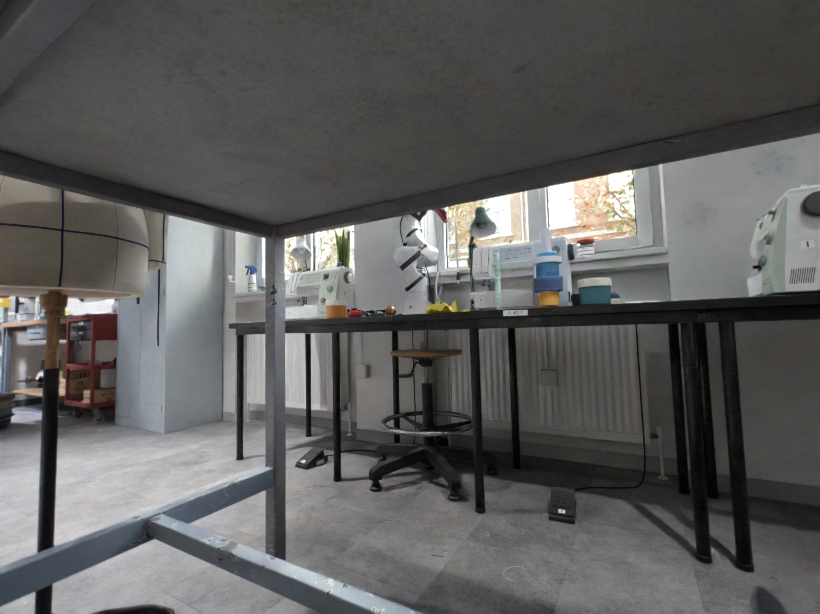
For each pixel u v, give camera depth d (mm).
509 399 2031
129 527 757
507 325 1414
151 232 1003
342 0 365
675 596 967
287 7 372
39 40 361
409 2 369
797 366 1473
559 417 1906
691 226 1656
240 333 2154
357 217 963
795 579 1021
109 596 1020
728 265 1589
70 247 780
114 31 395
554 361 1929
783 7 386
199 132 594
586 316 1285
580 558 1137
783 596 958
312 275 2166
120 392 3079
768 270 1089
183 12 374
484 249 1671
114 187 769
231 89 493
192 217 904
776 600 945
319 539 1278
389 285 2408
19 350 4073
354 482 1762
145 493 1694
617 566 1095
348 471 1905
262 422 3034
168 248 2847
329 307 1828
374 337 2447
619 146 673
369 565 1128
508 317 1424
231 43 415
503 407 2045
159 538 757
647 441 1720
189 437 2630
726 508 1425
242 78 472
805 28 414
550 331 1949
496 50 435
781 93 530
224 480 1825
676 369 1580
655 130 622
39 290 821
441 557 1159
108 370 4139
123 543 747
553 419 1922
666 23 403
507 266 1670
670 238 1692
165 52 426
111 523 1425
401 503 1533
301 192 854
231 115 551
